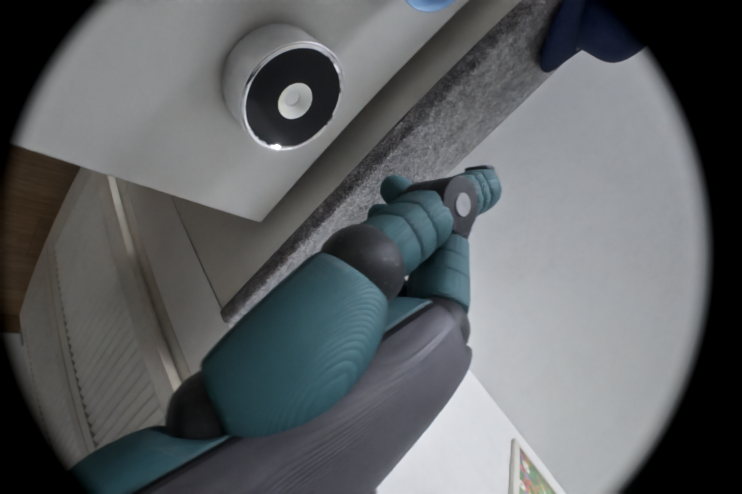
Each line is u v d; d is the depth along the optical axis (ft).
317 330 0.189
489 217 4.416
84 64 0.593
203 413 0.171
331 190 1.341
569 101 4.085
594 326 3.626
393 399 0.198
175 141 0.880
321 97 0.897
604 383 3.471
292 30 0.770
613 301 3.562
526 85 1.389
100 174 2.371
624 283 3.529
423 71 1.217
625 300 3.498
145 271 1.933
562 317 3.815
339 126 1.216
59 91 0.596
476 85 1.175
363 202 1.362
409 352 0.218
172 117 0.822
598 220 3.761
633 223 3.558
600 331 3.585
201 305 1.626
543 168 4.158
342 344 0.191
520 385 3.924
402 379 0.205
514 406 3.915
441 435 2.282
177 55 0.709
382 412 0.192
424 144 1.290
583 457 3.425
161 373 1.613
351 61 1.016
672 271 3.270
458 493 1.859
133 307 1.829
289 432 0.169
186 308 1.682
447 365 0.231
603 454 3.319
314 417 0.177
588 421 3.481
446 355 0.232
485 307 4.275
